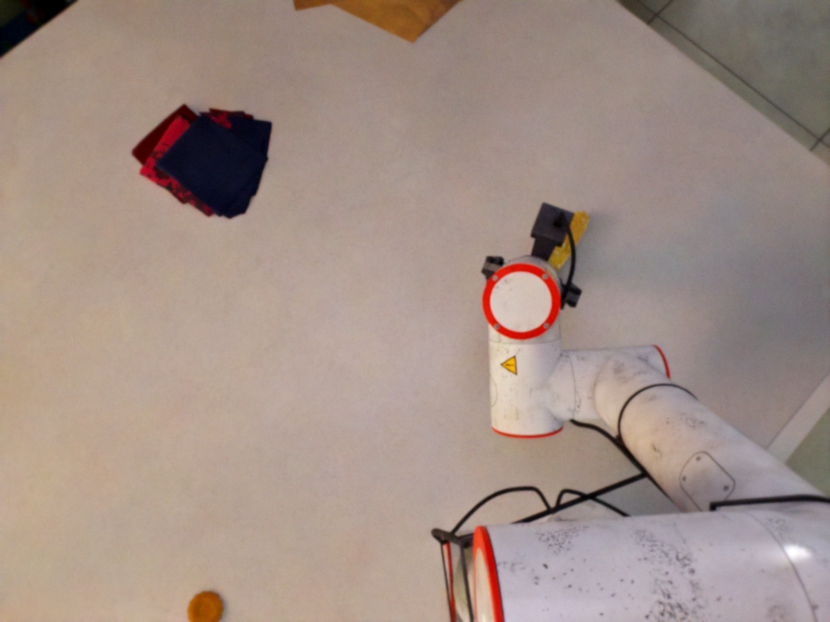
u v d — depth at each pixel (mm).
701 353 961
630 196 1026
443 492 906
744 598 290
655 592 292
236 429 926
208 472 910
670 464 495
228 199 1006
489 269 878
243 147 1024
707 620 285
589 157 1043
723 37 1943
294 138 1047
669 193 1028
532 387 680
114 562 879
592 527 330
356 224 1009
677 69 1087
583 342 964
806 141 1854
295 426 928
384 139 1048
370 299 978
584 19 1111
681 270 994
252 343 959
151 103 1062
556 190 1027
